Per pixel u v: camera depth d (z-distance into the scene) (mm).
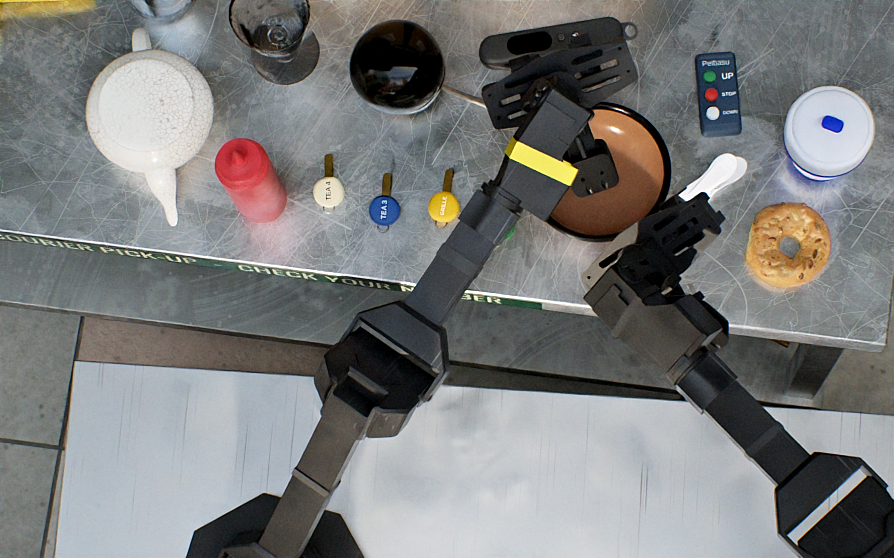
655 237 2498
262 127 2718
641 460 2786
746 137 2691
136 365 2832
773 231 2643
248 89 2727
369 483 2795
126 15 2749
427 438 2802
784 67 2703
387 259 2685
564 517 2778
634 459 2786
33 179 2720
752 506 2771
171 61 2661
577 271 2673
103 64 2740
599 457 2789
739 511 2771
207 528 2786
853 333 2647
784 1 2717
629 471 2784
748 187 2681
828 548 2332
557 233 2682
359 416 2444
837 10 2712
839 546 2331
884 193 2673
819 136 2555
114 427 2821
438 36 2728
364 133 2712
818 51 2705
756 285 2661
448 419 2804
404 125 2711
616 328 2403
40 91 2738
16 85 2740
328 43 2732
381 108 2656
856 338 2646
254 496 2799
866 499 2341
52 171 2721
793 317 2653
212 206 2705
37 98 2736
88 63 2741
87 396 2828
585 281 2543
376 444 2803
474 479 2791
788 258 2646
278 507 2564
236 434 2813
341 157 2708
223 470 2806
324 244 2692
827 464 2352
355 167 2705
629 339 2400
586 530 2775
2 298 3293
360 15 2736
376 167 2704
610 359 3240
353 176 2704
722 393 2379
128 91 2648
